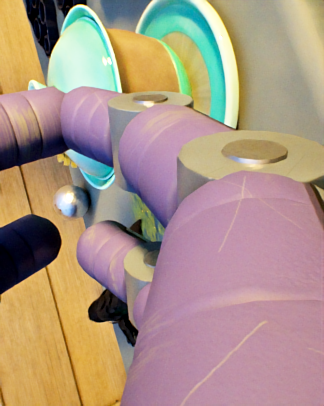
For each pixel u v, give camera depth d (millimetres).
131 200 359
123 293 111
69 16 211
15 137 95
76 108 97
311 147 54
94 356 719
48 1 432
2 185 725
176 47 232
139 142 71
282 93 180
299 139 57
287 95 178
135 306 99
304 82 168
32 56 818
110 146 90
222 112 206
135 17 284
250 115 201
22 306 688
